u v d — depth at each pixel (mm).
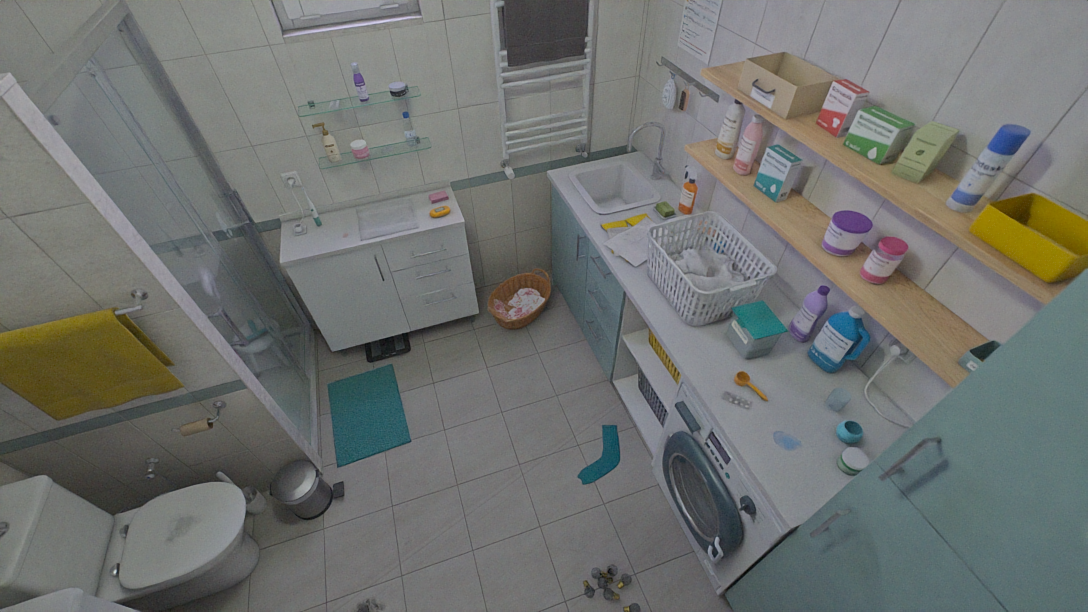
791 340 1823
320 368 2963
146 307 1506
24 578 1523
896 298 1408
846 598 1255
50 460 1831
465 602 2069
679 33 2207
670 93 2304
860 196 1549
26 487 1668
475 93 2423
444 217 2535
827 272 1507
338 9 2054
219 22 1909
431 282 2749
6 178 1151
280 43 2022
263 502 2362
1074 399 679
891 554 1072
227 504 1939
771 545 1515
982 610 897
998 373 765
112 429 1820
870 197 1517
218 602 2109
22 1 1697
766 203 1749
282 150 2325
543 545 2213
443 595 2091
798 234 1623
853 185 1563
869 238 1557
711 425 1687
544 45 2264
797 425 1583
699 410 1732
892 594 1099
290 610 2076
